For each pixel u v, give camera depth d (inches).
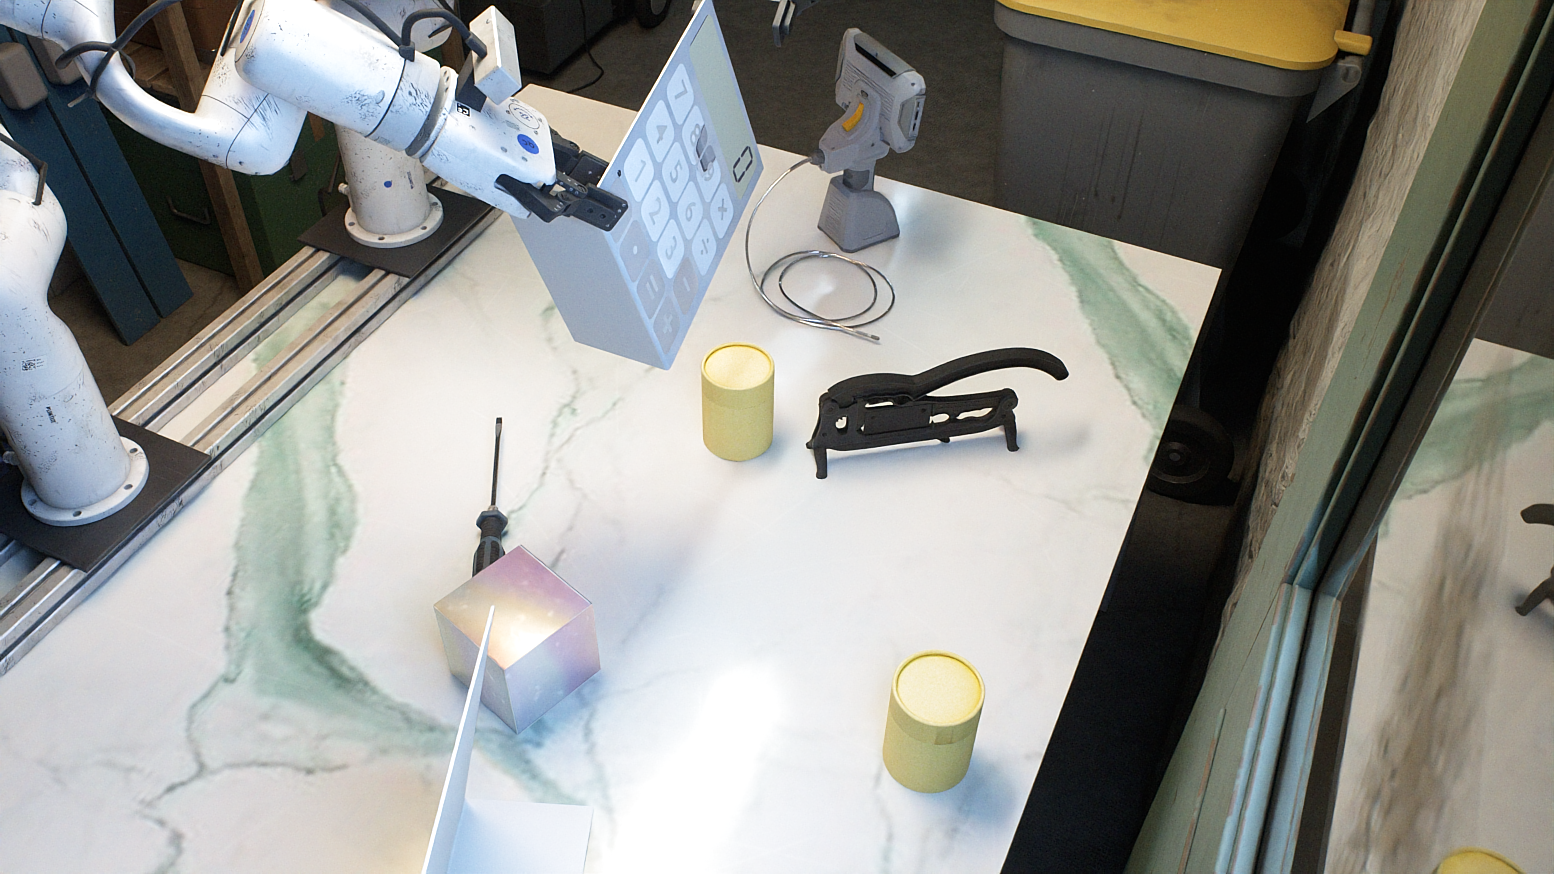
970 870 43.88
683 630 50.93
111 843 43.90
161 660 49.38
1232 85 72.14
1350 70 70.70
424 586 52.25
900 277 67.48
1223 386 103.94
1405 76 62.64
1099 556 54.04
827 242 69.57
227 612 51.10
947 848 44.45
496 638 45.49
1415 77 57.80
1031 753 47.20
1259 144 74.78
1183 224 80.35
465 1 132.31
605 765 46.54
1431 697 15.92
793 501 55.98
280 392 58.52
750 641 50.61
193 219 108.05
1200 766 33.66
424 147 38.81
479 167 39.12
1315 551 29.10
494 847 44.06
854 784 46.17
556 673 47.22
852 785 46.14
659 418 59.54
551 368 61.88
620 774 46.29
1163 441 92.42
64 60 36.91
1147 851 44.20
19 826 44.25
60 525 51.66
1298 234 119.33
